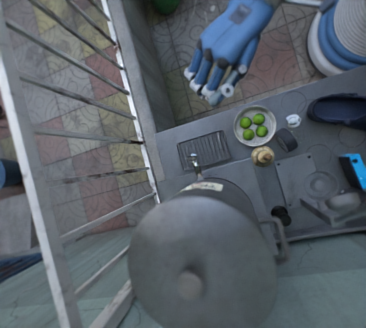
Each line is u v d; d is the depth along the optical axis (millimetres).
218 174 624
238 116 756
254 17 413
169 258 328
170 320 343
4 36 453
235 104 1483
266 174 759
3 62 435
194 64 484
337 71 1215
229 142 787
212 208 320
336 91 692
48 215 441
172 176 850
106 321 504
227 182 572
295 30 1367
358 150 684
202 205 324
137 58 1139
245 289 305
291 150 680
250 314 311
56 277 424
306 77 1363
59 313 426
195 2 1521
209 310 316
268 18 423
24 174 432
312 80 1355
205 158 789
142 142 1029
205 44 439
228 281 306
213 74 454
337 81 690
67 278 445
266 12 415
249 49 432
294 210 741
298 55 1369
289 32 1376
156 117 1189
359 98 651
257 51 1431
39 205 428
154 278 339
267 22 428
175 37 1570
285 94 731
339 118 674
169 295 331
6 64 441
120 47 1068
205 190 399
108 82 864
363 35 1005
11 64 452
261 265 304
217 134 774
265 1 411
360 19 969
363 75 671
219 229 313
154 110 1188
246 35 417
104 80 840
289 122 712
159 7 1500
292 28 1371
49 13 625
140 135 1034
